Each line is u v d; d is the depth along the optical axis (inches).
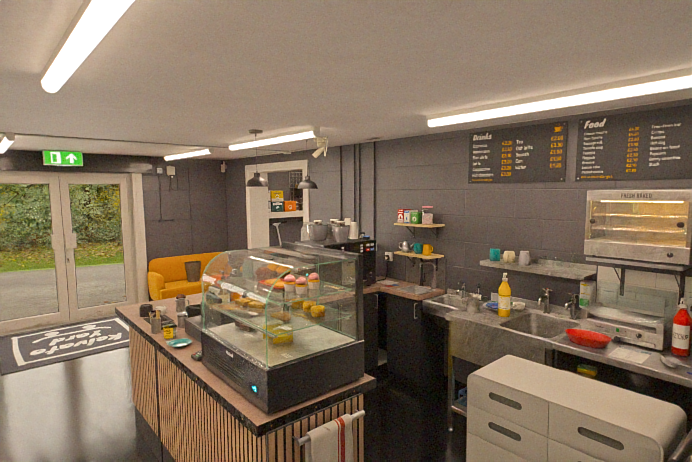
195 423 92.65
